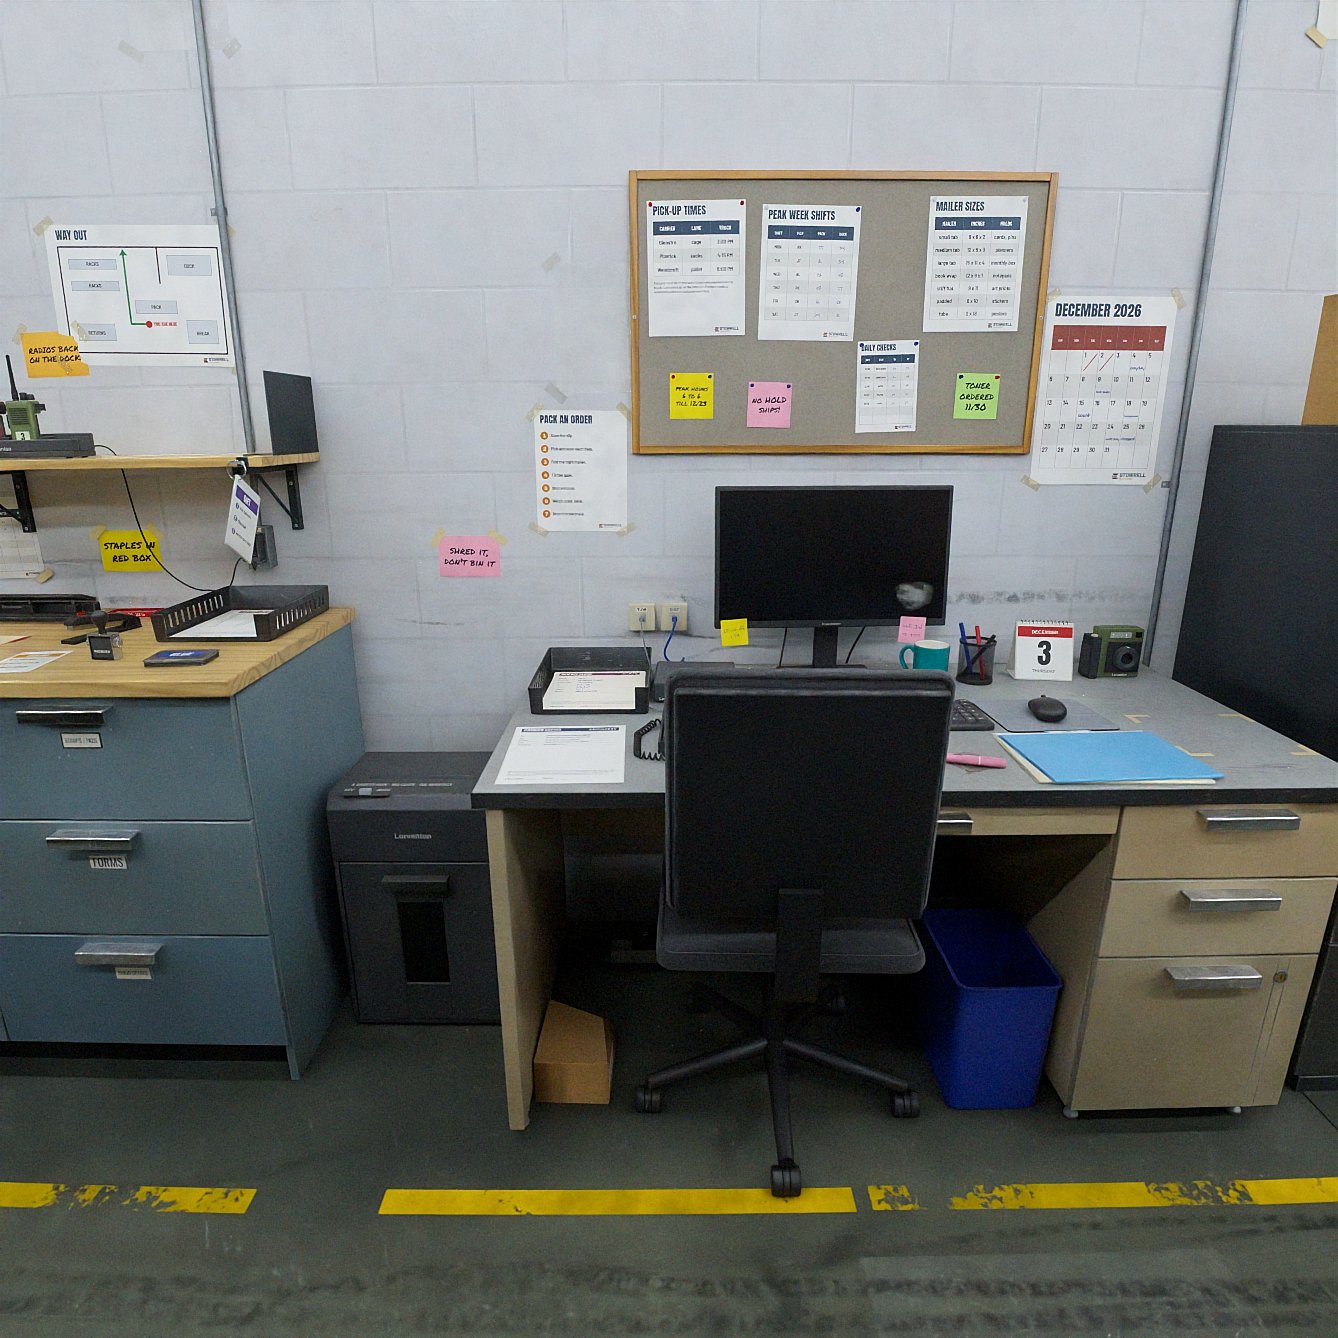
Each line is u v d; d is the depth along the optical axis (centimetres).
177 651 158.7
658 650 210.2
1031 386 190.5
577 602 206.7
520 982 155.1
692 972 210.2
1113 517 200.7
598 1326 125.8
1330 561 158.5
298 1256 136.5
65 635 177.9
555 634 209.0
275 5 170.4
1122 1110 165.6
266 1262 135.4
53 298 186.5
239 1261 135.5
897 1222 142.6
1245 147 177.8
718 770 124.7
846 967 142.0
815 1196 147.7
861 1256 136.6
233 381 191.8
